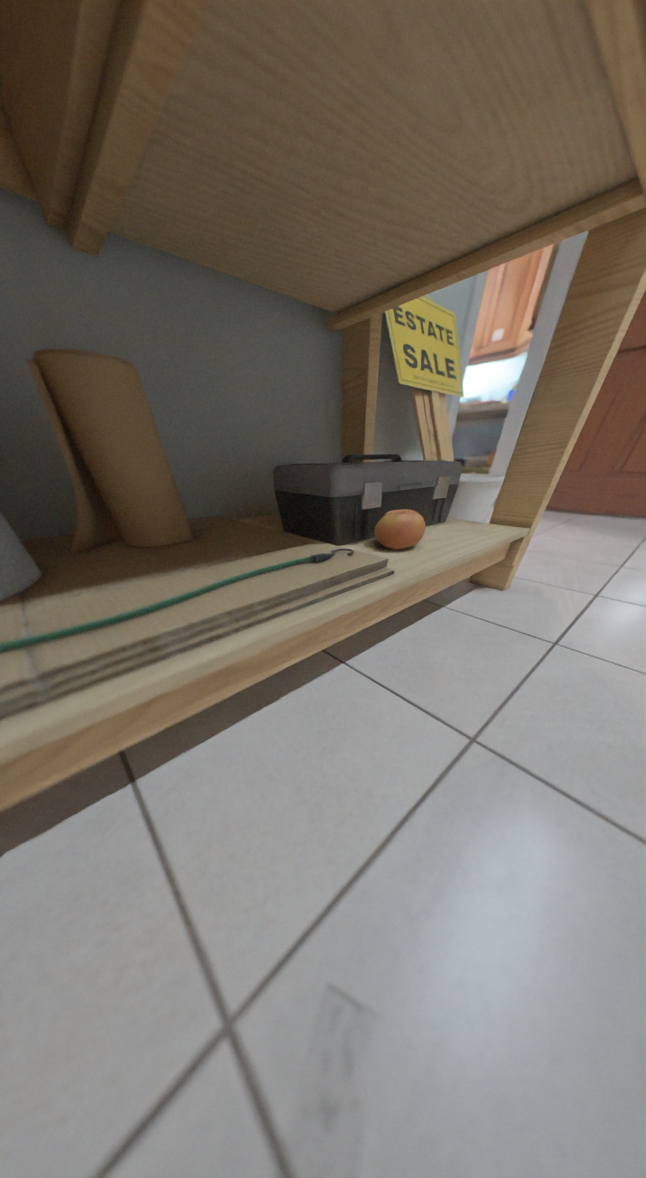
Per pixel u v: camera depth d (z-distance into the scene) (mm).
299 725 374
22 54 266
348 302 594
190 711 270
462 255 460
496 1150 144
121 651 216
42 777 208
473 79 245
